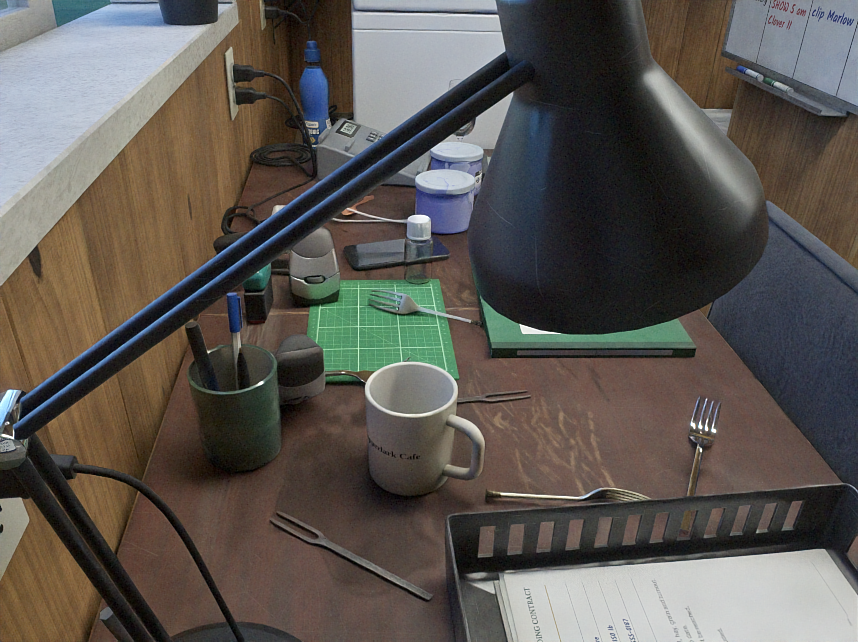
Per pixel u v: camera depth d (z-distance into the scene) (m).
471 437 0.591
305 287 0.899
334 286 0.908
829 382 0.726
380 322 0.885
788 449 0.705
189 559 0.564
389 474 0.621
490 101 0.261
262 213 1.183
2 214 0.410
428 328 0.877
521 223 0.282
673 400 0.771
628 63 0.255
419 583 0.552
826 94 1.597
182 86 0.878
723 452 0.698
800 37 1.687
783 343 0.813
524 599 0.531
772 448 0.706
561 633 0.507
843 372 0.701
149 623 0.370
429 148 0.264
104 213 0.596
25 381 0.444
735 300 0.917
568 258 0.271
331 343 0.840
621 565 0.569
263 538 0.586
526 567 0.564
